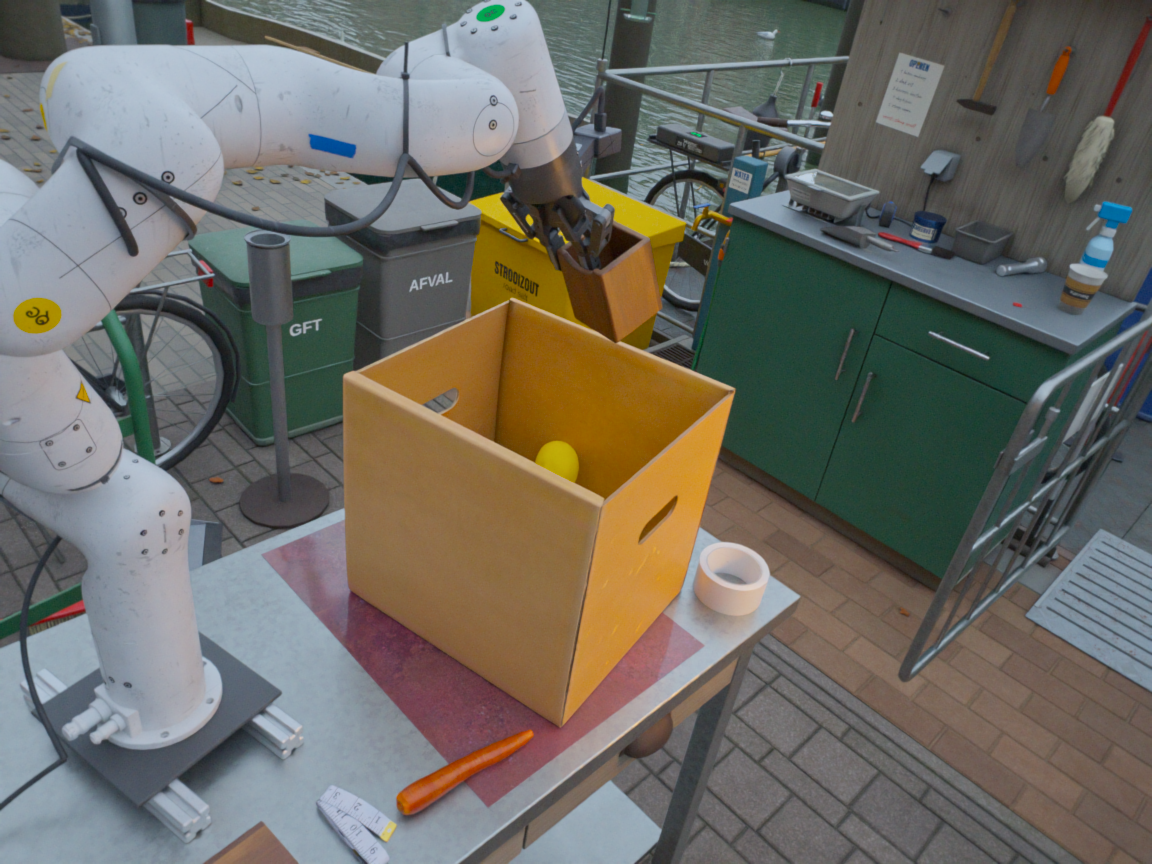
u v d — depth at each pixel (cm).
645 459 117.2
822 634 243.5
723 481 300.6
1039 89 240.2
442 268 296.8
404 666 106.8
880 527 267.6
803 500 290.8
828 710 221.5
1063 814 203.4
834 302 255.6
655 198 407.7
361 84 62.8
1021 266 245.8
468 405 122.3
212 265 254.3
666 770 199.7
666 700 107.8
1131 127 227.6
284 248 216.2
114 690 86.9
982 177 257.9
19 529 238.0
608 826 164.3
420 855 87.1
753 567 125.8
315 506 260.0
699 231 350.5
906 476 255.9
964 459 241.3
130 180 51.9
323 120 63.3
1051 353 216.4
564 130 80.6
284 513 255.5
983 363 229.4
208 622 108.8
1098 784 212.1
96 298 54.9
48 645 102.7
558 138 80.2
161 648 84.7
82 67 54.3
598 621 97.5
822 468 276.5
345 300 273.8
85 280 53.6
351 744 96.8
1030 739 221.3
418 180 311.1
